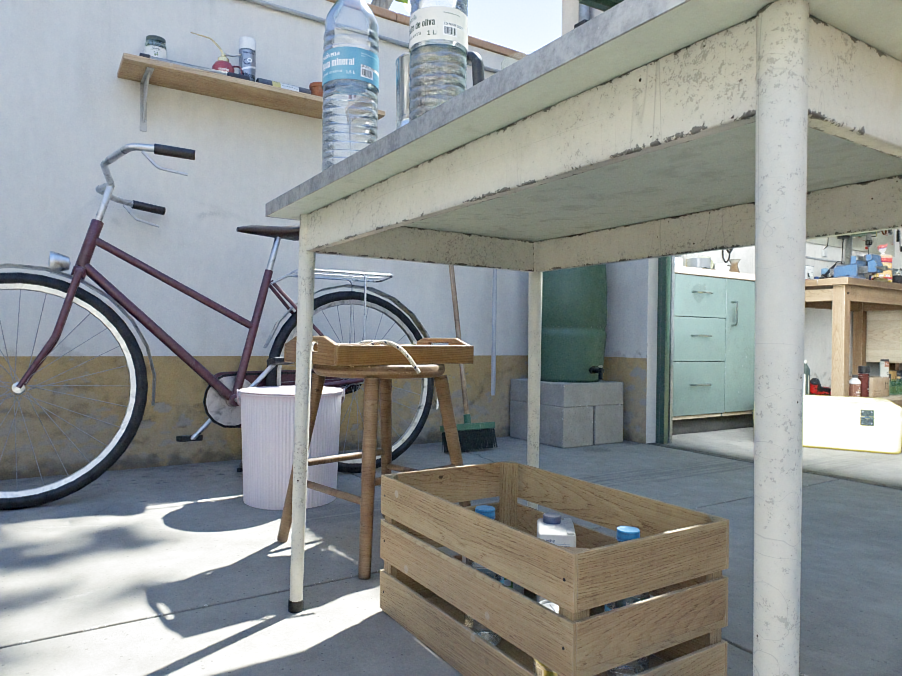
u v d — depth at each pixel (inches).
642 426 124.89
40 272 87.93
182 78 92.60
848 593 50.91
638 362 125.90
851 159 30.36
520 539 32.99
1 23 85.33
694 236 43.20
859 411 118.09
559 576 30.51
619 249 48.77
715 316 139.30
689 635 34.19
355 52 38.46
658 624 32.86
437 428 122.13
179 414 97.57
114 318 78.39
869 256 149.01
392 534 44.80
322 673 37.66
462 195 28.83
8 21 85.73
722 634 43.44
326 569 54.54
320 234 43.31
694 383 135.72
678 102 19.12
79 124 90.23
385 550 45.67
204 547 59.74
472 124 26.20
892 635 43.64
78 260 77.27
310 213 44.94
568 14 143.79
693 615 34.35
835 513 74.97
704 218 42.57
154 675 37.16
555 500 47.68
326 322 110.09
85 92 90.59
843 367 151.36
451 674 37.75
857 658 40.37
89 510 71.68
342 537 63.33
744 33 17.35
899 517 73.62
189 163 98.05
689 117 18.79
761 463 16.42
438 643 39.56
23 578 51.55
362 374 55.44
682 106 19.00
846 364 152.01
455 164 29.34
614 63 20.25
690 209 42.31
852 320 204.58
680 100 19.06
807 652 41.07
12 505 70.94
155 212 93.39
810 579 53.82
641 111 20.30
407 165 32.55
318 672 37.76
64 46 89.18
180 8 97.15
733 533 66.52
